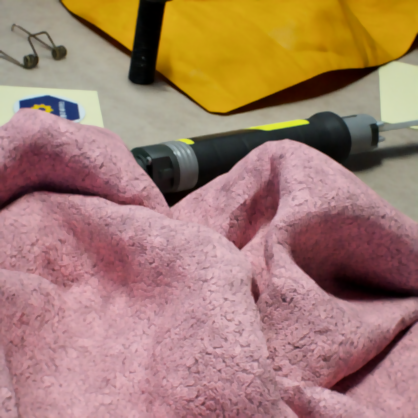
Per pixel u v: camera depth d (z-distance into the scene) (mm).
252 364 338
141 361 374
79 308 406
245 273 362
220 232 421
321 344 371
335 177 401
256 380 336
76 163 409
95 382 371
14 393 311
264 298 377
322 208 390
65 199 415
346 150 543
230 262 365
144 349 377
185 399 345
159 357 364
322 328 373
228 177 442
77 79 607
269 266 381
